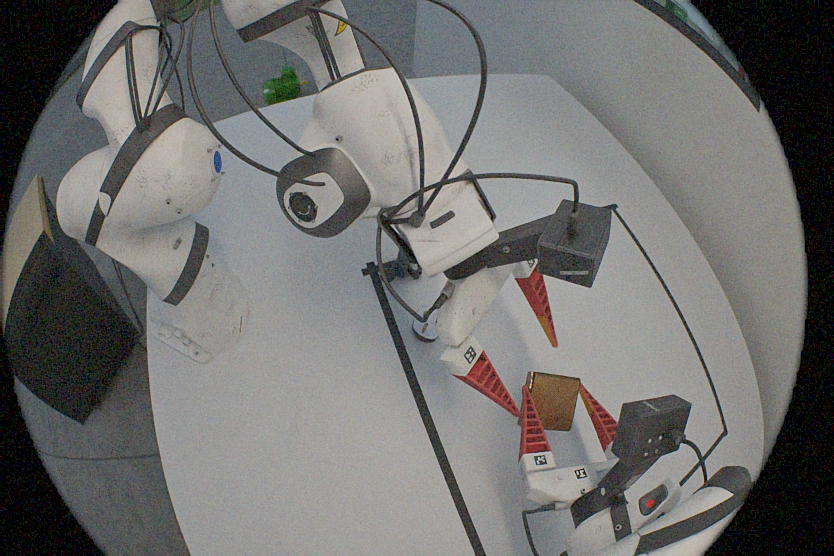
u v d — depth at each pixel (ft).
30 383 2.078
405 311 2.051
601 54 2.998
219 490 1.481
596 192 2.644
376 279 2.144
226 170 2.587
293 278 2.124
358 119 0.902
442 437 1.712
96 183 0.854
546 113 3.186
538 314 1.472
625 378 1.876
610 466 1.049
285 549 1.362
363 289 2.108
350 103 0.886
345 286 2.113
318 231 1.133
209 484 1.489
